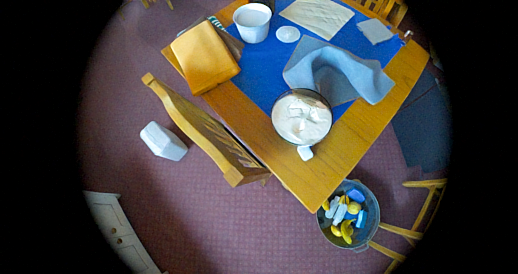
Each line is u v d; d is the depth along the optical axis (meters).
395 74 0.466
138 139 1.251
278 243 0.975
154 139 0.942
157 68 1.477
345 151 0.401
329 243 0.956
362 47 0.503
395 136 1.145
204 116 0.650
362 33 0.522
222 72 0.477
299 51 0.505
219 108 0.458
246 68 0.497
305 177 0.387
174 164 1.171
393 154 1.104
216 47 0.467
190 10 1.735
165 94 0.378
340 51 0.409
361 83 0.431
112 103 1.386
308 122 0.362
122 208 1.080
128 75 1.481
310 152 0.390
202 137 0.326
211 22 0.533
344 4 0.579
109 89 1.446
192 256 0.968
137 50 1.586
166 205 1.079
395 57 0.487
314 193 0.374
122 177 1.156
